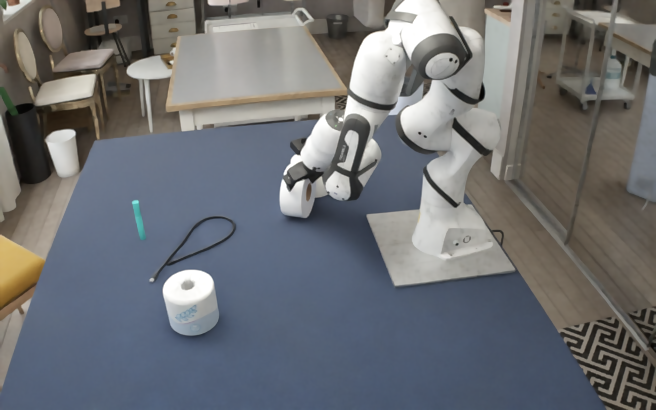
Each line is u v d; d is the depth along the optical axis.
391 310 1.350
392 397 1.128
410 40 1.077
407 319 1.323
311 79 2.645
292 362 1.214
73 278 1.450
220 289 1.419
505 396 1.117
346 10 6.090
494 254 1.512
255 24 3.767
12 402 1.086
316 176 1.608
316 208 1.734
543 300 2.465
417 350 1.238
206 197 1.795
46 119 3.815
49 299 1.376
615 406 1.929
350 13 6.117
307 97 2.515
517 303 1.359
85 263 1.506
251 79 2.661
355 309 1.355
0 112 3.204
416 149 1.388
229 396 1.132
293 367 1.201
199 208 1.740
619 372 2.069
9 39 3.384
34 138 3.293
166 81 4.942
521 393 1.121
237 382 1.165
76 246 1.573
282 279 1.452
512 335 1.267
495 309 1.343
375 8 5.458
